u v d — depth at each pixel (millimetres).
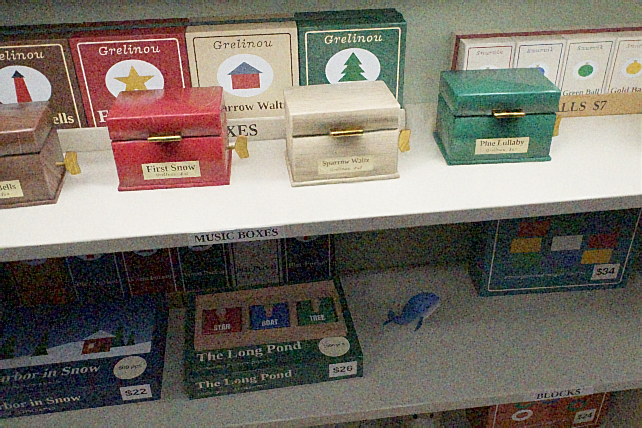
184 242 712
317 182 787
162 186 786
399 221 734
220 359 918
